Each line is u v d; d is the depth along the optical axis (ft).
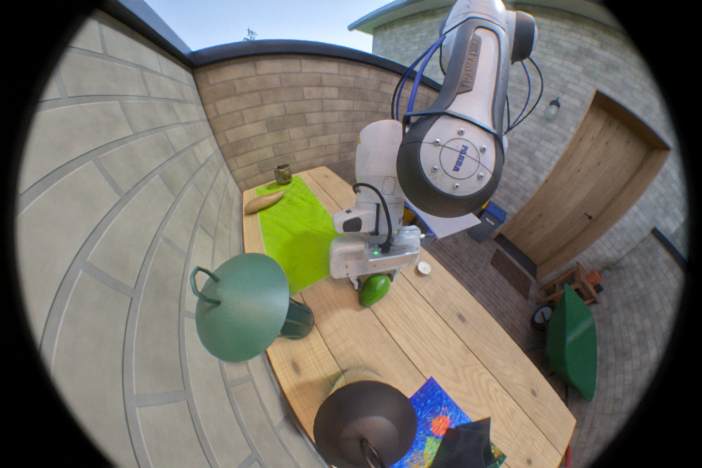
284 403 0.485
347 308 0.928
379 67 1.765
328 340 0.770
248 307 0.298
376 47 4.784
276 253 1.219
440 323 0.826
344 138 2.537
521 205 3.460
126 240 0.169
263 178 2.154
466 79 0.210
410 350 0.718
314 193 1.916
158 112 0.309
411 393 0.523
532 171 2.720
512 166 3.301
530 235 3.913
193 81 0.659
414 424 0.221
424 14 2.135
